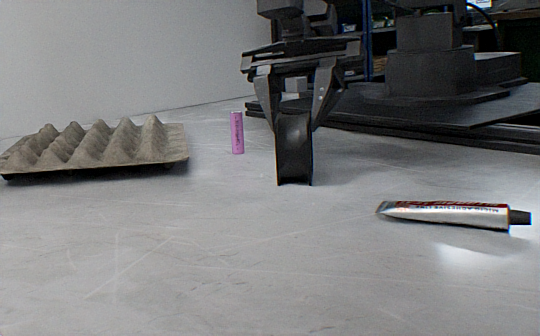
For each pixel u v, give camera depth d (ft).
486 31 17.994
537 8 10.013
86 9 4.147
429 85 2.971
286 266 1.516
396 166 2.308
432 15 3.014
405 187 2.040
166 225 1.927
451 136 2.545
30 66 4.033
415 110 2.806
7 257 1.800
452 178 2.081
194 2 4.496
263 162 2.602
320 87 2.236
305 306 1.301
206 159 2.778
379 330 1.174
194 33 4.530
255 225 1.836
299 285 1.403
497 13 9.984
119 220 2.031
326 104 2.276
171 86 4.506
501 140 2.367
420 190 1.991
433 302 1.257
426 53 2.953
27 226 2.078
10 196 2.508
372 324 1.198
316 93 2.243
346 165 2.403
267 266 1.528
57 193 2.471
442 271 1.393
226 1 4.612
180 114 4.234
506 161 2.211
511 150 2.322
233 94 4.750
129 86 4.360
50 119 4.141
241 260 1.584
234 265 1.557
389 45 17.248
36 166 2.642
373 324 1.198
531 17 9.506
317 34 2.449
